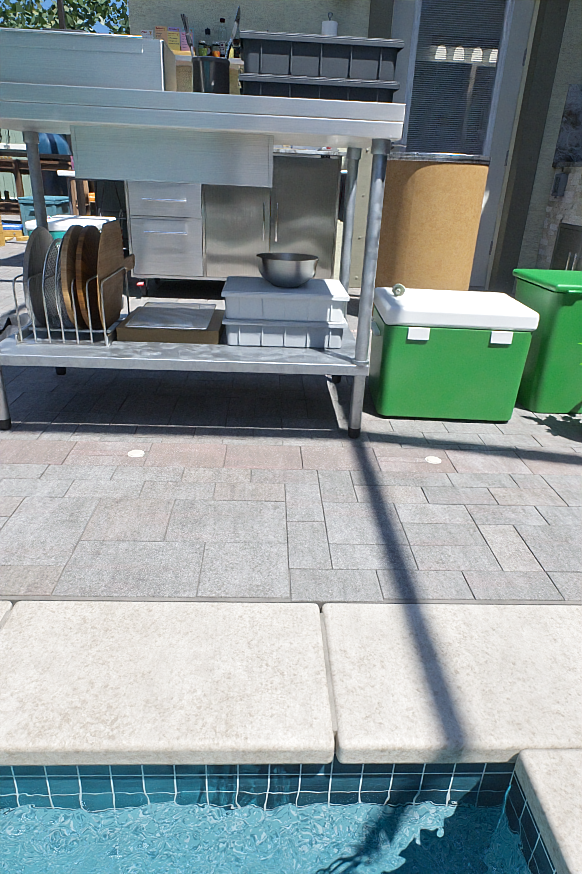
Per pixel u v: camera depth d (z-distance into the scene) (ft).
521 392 7.370
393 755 2.902
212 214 11.701
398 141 13.791
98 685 3.124
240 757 2.865
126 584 3.891
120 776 3.011
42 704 2.999
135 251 11.941
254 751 2.851
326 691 3.161
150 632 3.496
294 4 12.278
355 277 14.616
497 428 6.656
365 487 5.250
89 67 4.704
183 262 12.068
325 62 4.782
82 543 4.290
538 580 4.120
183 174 5.268
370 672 3.285
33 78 4.721
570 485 5.457
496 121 13.692
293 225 11.846
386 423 6.647
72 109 4.740
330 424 6.551
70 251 5.895
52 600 3.741
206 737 2.865
